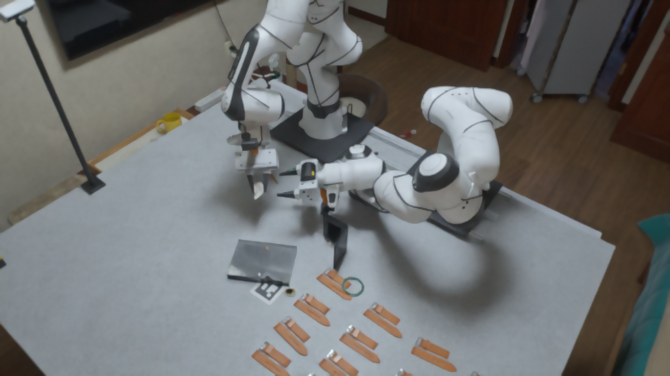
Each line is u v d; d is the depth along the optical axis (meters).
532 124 3.378
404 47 4.130
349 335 1.257
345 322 1.284
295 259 1.430
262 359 1.201
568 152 3.165
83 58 2.004
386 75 3.796
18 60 1.801
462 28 3.774
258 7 2.694
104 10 1.922
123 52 2.141
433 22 3.908
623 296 2.371
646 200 2.860
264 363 1.193
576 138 3.275
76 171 2.217
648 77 2.883
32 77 1.870
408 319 1.295
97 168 2.115
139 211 1.552
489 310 1.321
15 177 1.993
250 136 1.428
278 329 1.261
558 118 3.437
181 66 2.440
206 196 1.607
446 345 1.243
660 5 3.002
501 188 1.674
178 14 2.214
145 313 1.288
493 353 1.230
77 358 1.193
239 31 2.658
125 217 1.532
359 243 1.479
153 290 1.341
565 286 1.383
